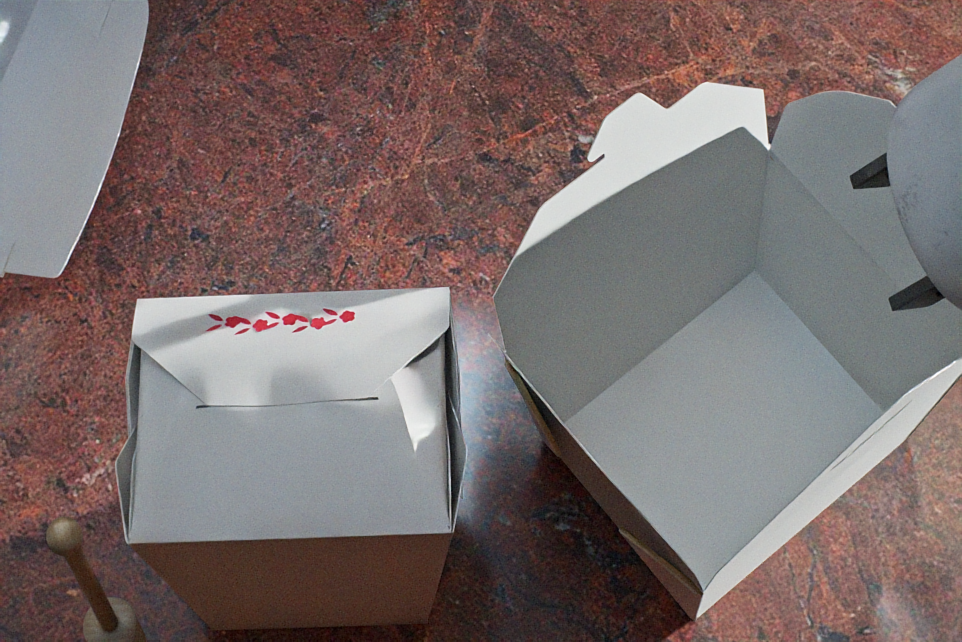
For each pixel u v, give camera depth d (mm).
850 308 851
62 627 837
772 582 838
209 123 933
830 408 868
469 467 862
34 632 836
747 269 891
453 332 770
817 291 865
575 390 859
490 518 852
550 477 859
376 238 907
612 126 776
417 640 831
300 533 737
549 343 826
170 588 843
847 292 848
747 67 938
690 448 862
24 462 867
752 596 836
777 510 850
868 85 933
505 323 799
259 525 737
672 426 866
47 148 914
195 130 931
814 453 860
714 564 841
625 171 795
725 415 868
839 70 937
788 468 857
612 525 850
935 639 826
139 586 843
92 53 933
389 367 751
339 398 745
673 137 802
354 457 739
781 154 841
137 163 925
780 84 934
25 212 900
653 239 830
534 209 911
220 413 745
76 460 867
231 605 805
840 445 861
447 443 755
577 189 783
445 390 762
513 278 788
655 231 828
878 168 720
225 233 909
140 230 911
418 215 911
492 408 872
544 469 860
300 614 818
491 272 899
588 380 861
